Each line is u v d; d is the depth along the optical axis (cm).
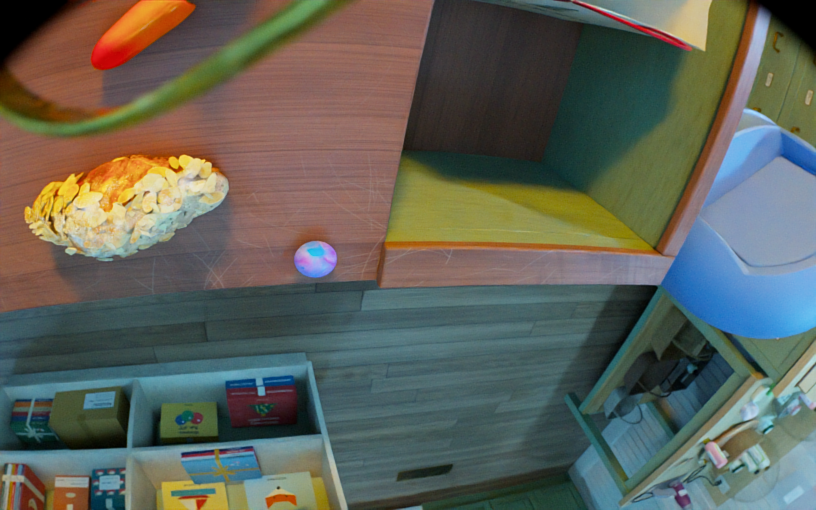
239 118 30.0
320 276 40.7
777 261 52.0
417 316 182.3
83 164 28.0
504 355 216.4
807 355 114.9
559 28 53.7
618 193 58.8
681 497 198.7
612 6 41.0
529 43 55.6
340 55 28.0
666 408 261.9
